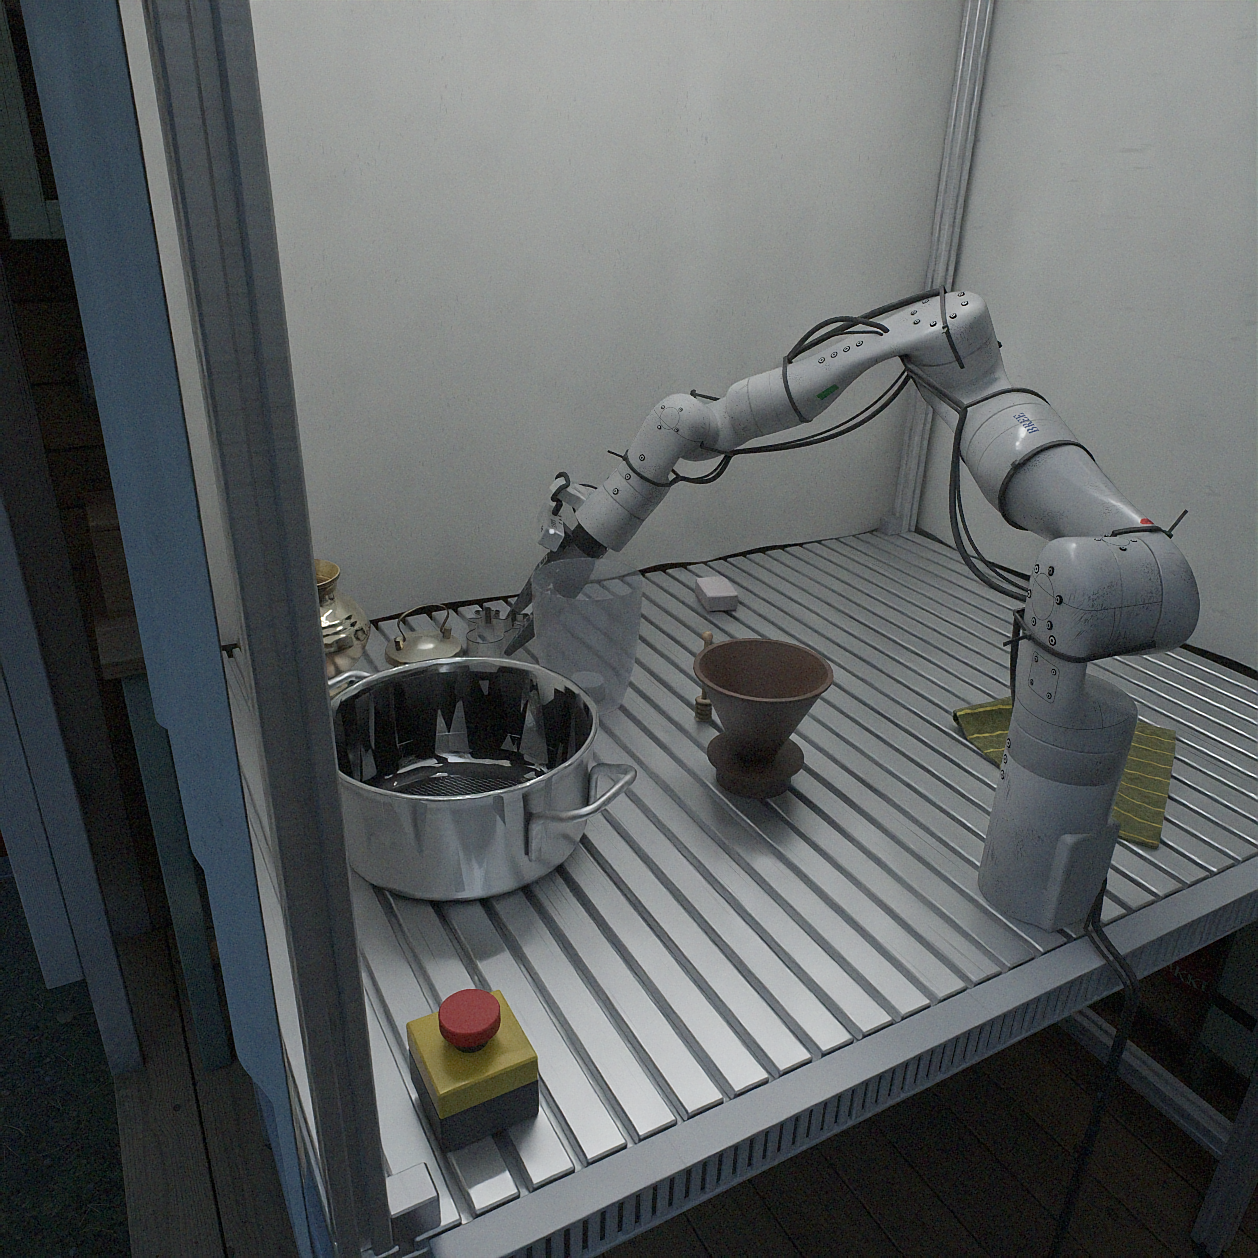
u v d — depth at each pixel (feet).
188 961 5.361
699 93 4.386
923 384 3.383
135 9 3.346
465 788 3.369
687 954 2.702
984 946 2.763
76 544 5.595
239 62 1.099
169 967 6.426
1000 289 5.046
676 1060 2.384
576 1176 2.118
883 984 2.619
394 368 4.223
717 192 4.591
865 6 4.594
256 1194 5.044
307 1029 1.654
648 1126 2.220
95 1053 5.845
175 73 1.076
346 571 4.435
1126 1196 5.138
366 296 4.047
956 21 4.865
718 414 4.059
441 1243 1.982
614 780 3.506
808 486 5.515
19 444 5.282
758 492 5.408
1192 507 4.397
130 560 3.447
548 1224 2.022
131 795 6.307
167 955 6.521
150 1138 5.316
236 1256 4.760
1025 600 2.946
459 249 4.148
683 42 4.278
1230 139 3.973
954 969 2.700
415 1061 2.224
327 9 3.606
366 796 2.700
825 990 2.596
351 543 4.399
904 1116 5.541
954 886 3.008
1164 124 4.204
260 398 1.263
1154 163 4.274
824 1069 2.382
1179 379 4.332
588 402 4.689
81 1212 4.945
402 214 4.003
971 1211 5.046
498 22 3.886
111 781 6.202
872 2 4.602
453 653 4.217
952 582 5.179
